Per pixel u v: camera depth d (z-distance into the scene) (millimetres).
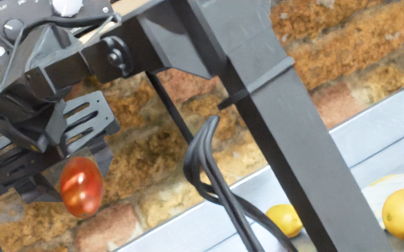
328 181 586
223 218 1429
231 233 1435
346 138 1457
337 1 1477
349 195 594
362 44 1496
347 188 594
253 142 1487
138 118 1433
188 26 567
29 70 759
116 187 1441
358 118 1457
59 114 905
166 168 1454
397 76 1521
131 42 576
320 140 588
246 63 567
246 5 573
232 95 573
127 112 1429
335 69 1494
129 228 1455
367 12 1502
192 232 1421
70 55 702
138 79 1435
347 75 1511
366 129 1463
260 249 577
